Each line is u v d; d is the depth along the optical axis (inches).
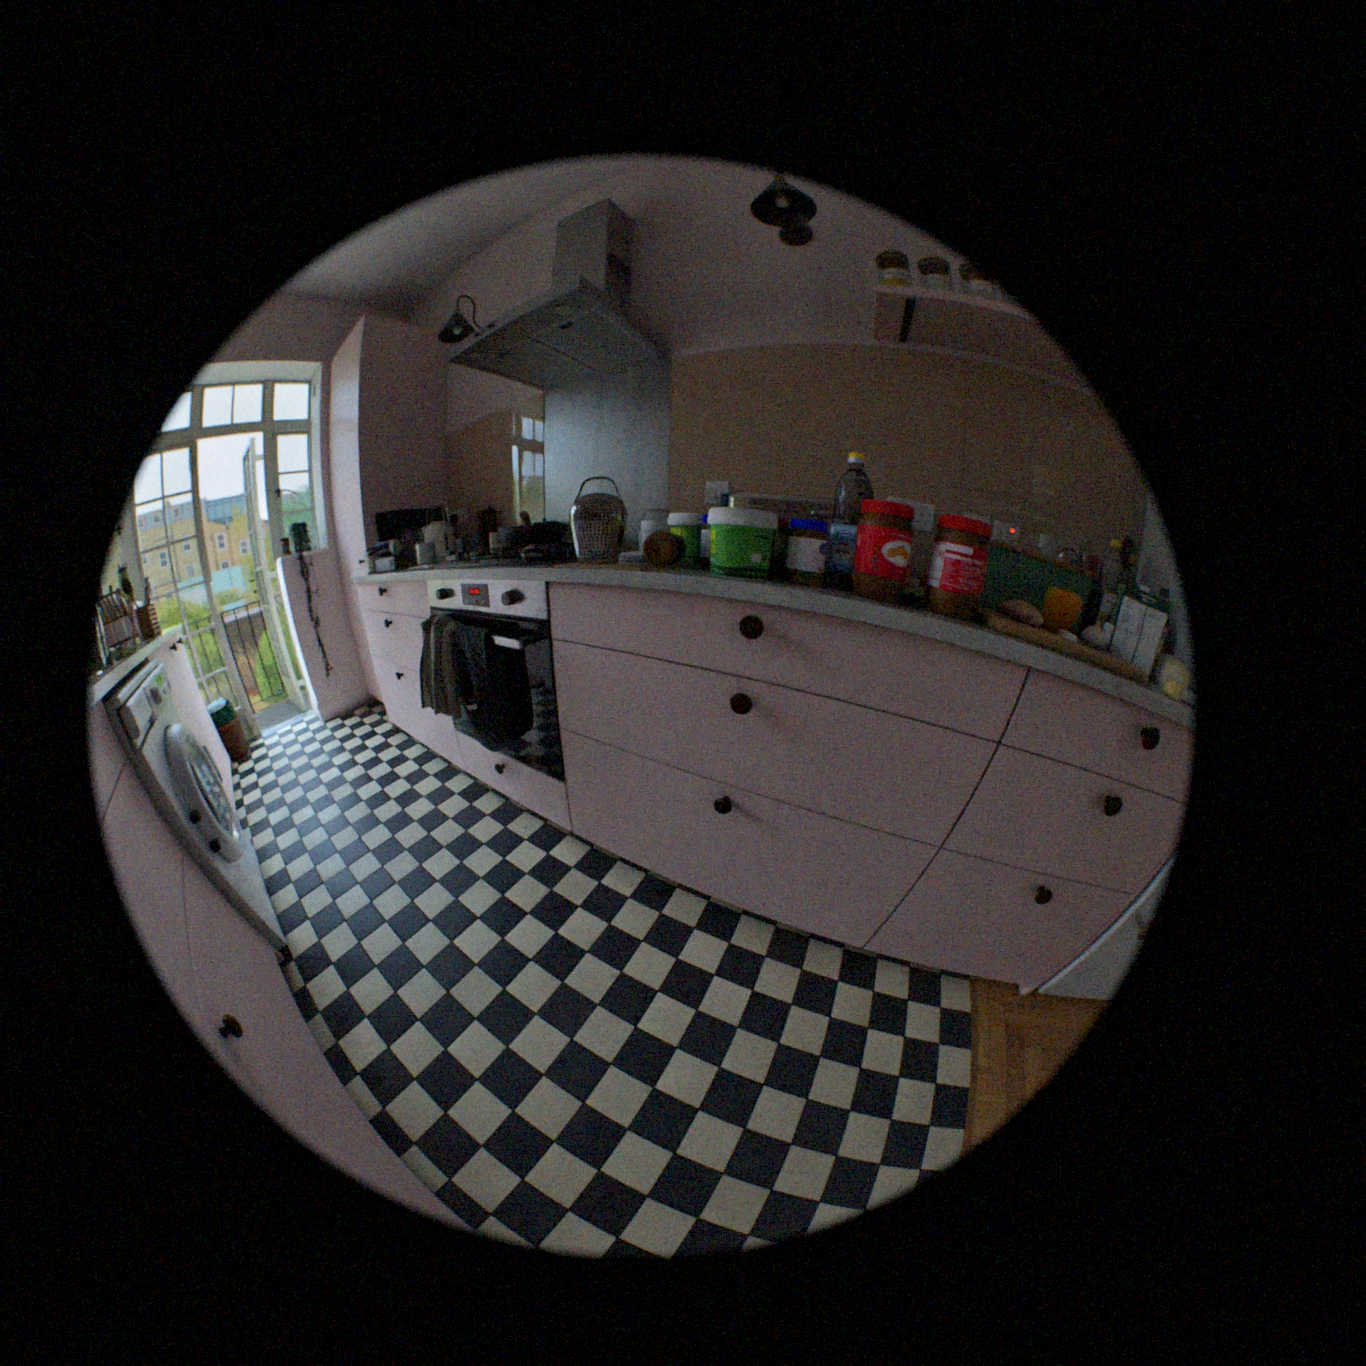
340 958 25.88
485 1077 19.25
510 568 31.37
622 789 36.42
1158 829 9.07
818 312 24.49
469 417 55.70
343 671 75.36
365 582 53.16
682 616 25.66
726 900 35.43
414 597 44.54
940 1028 19.87
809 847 27.49
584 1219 9.36
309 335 34.56
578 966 30.57
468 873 40.06
